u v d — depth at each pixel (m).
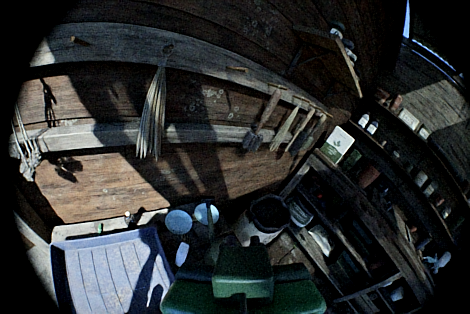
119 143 0.295
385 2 0.346
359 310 0.749
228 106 0.479
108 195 0.411
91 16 0.100
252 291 0.057
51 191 0.226
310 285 0.068
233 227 0.959
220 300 0.057
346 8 0.351
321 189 1.457
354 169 1.258
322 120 0.796
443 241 0.476
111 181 0.387
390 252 0.641
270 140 0.678
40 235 0.164
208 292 0.066
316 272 1.191
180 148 0.485
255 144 0.535
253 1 0.254
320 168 1.100
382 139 1.031
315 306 0.051
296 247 1.380
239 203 1.155
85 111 0.219
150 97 0.252
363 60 0.723
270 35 0.356
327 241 1.280
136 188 0.480
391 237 0.657
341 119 1.223
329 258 1.226
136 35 0.181
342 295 0.902
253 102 0.528
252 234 0.837
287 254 1.275
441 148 0.600
